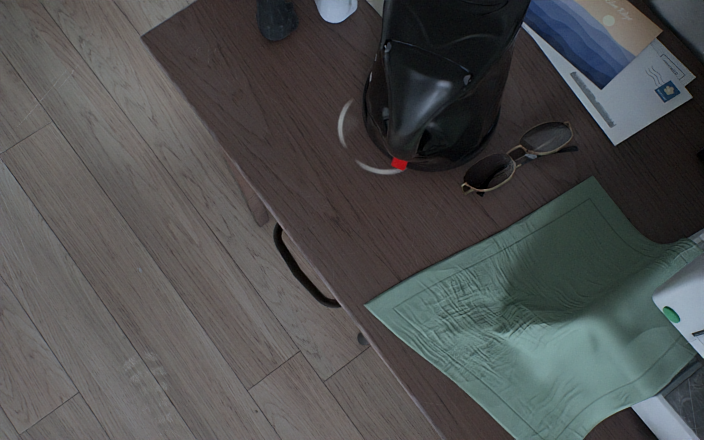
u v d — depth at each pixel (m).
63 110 1.705
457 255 0.857
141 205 1.653
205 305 1.600
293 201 0.872
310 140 0.891
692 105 0.902
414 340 0.833
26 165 1.674
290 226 0.865
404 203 0.872
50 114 1.703
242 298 1.604
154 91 1.717
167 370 1.568
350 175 0.880
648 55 0.914
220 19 0.928
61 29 1.753
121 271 1.618
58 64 1.732
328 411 1.549
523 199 0.874
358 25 0.927
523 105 0.902
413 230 0.864
